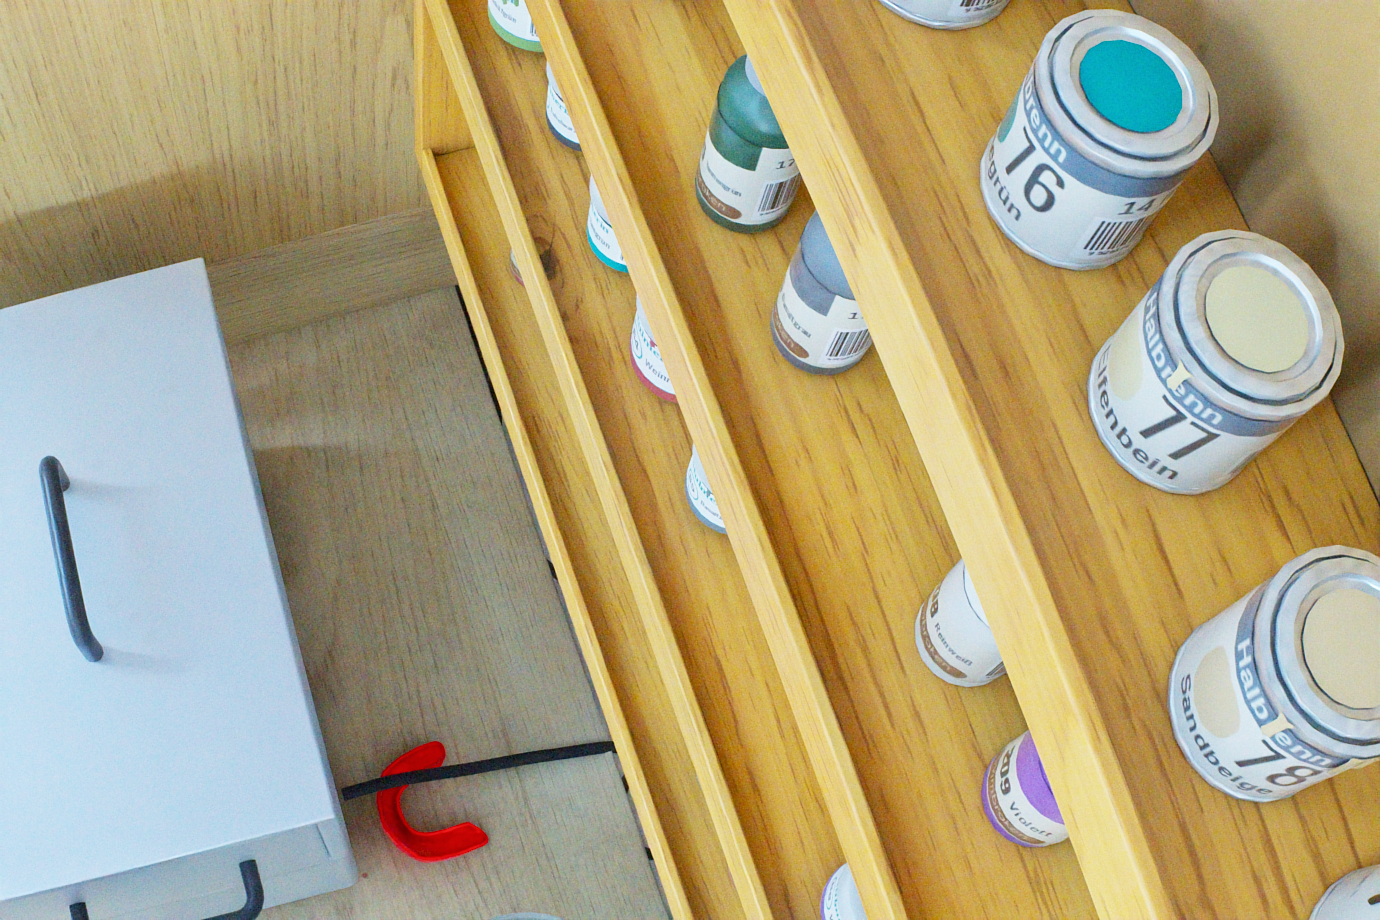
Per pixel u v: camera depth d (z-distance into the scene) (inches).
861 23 11.21
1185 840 9.60
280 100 30.49
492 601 37.79
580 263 21.73
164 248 33.97
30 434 28.65
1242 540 10.25
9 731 26.99
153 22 26.94
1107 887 9.62
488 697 37.10
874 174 10.82
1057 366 10.50
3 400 28.80
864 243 10.56
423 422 38.98
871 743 14.85
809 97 10.70
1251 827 9.66
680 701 19.94
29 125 28.32
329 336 39.45
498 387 26.55
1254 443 9.50
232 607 28.03
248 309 37.73
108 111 28.84
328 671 36.93
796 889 19.44
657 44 16.97
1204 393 9.17
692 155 16.57
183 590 28.04
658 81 16.82
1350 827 9.72
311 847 29.11
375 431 38.80
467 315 48.97
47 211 31.09
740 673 20.20
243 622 27.97
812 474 15.60
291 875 31.37
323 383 39.06
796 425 15.74
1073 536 10.14
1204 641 9.50
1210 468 9.87
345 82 30.67
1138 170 9.51
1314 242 10.36
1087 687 9.51
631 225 15.97
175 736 27.25
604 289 21.64
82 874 26.38
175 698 27.45
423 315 39.84
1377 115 9.31
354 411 38.91
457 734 36.77
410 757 36.27
